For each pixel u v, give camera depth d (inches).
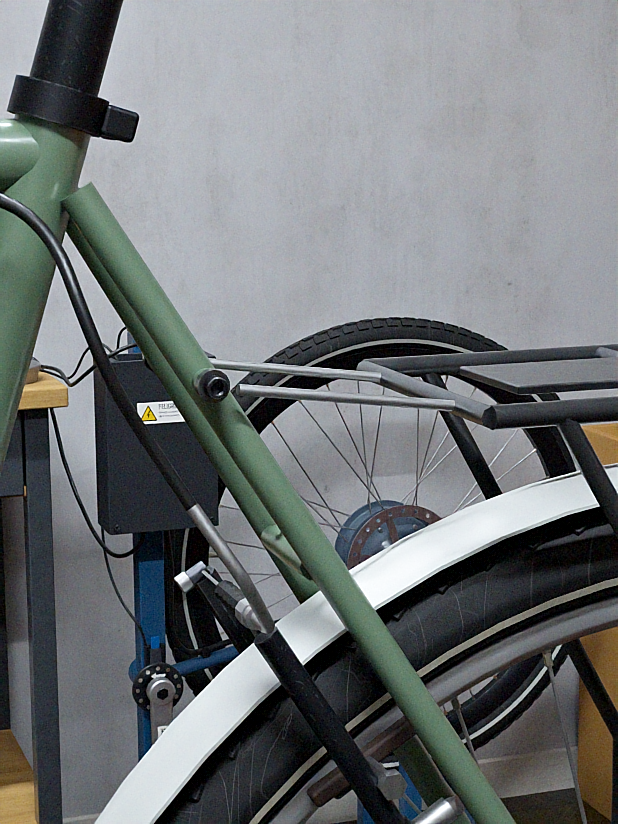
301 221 105.37
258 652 29.46
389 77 105.76
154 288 26.86
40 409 84.89
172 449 83.26
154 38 100.71
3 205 25.27
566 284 111.87
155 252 102.73
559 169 110.43
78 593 104.48
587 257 112.06
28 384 84.94
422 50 106.18
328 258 106.31
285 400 92.83
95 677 105.67
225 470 29.90
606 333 113.38
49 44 26.47
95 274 28.29
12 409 27.10
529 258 110.73
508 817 29.17
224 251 104.09
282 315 105.92
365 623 28.15
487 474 33.38
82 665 105.28
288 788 29.24
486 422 27.26
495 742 115.49
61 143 26.51
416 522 95.68
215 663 89.50
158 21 100.63
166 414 82.87
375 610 29.87
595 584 30.50
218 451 29.71
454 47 106.82
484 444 111.76
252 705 28.71
